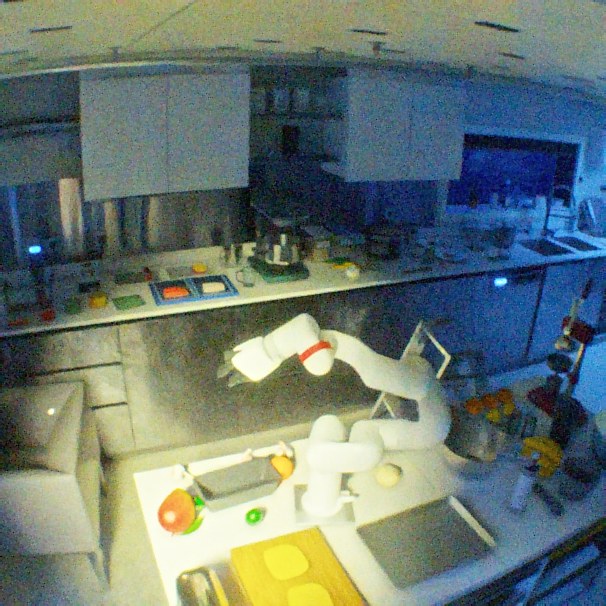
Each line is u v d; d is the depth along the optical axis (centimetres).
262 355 140.3
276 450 182.3
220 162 282.5
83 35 116.7
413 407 356.0
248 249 344.7
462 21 83.6
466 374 294.0
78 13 77.3
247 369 143.8
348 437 190.3
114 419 279.5
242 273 316.7
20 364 246.1
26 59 177.4
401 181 370.9
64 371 261.1
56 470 186.2
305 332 134.0
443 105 321.5
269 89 309.7
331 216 360.2
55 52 165.1
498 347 383.2
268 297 287.6
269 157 311.4
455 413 192.1
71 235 296.5
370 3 74.7
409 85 307.0
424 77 311.9
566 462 160.8
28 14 69.8
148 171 268.8
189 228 324.8
